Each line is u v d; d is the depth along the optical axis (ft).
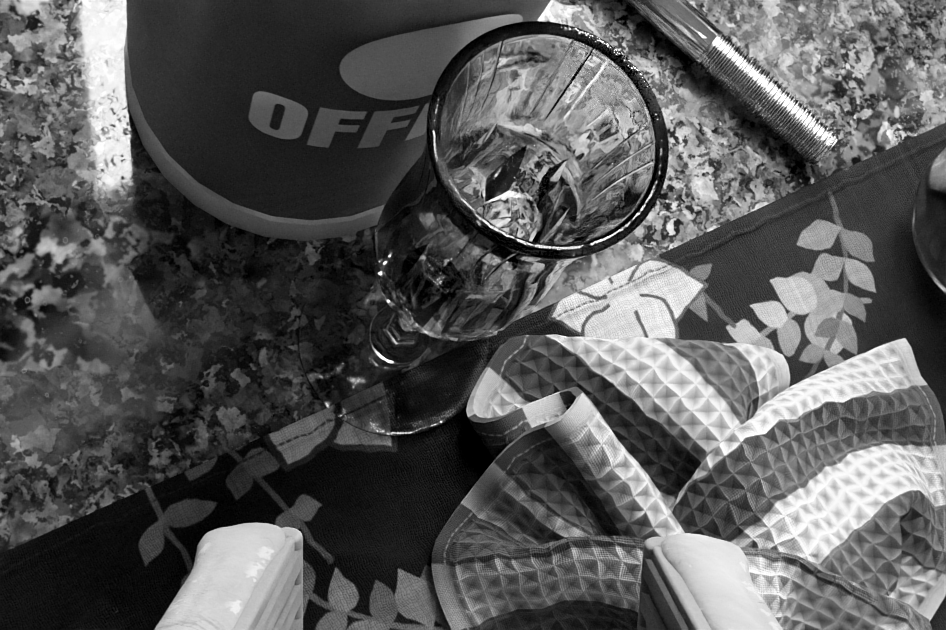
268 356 1.599
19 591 1.476
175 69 1.287
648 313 1.719
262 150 1.351
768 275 1.771
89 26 1.630
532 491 1.567
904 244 1.829
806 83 1.850
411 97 1.194
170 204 1.608
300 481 1.573
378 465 1.598
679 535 0.605
